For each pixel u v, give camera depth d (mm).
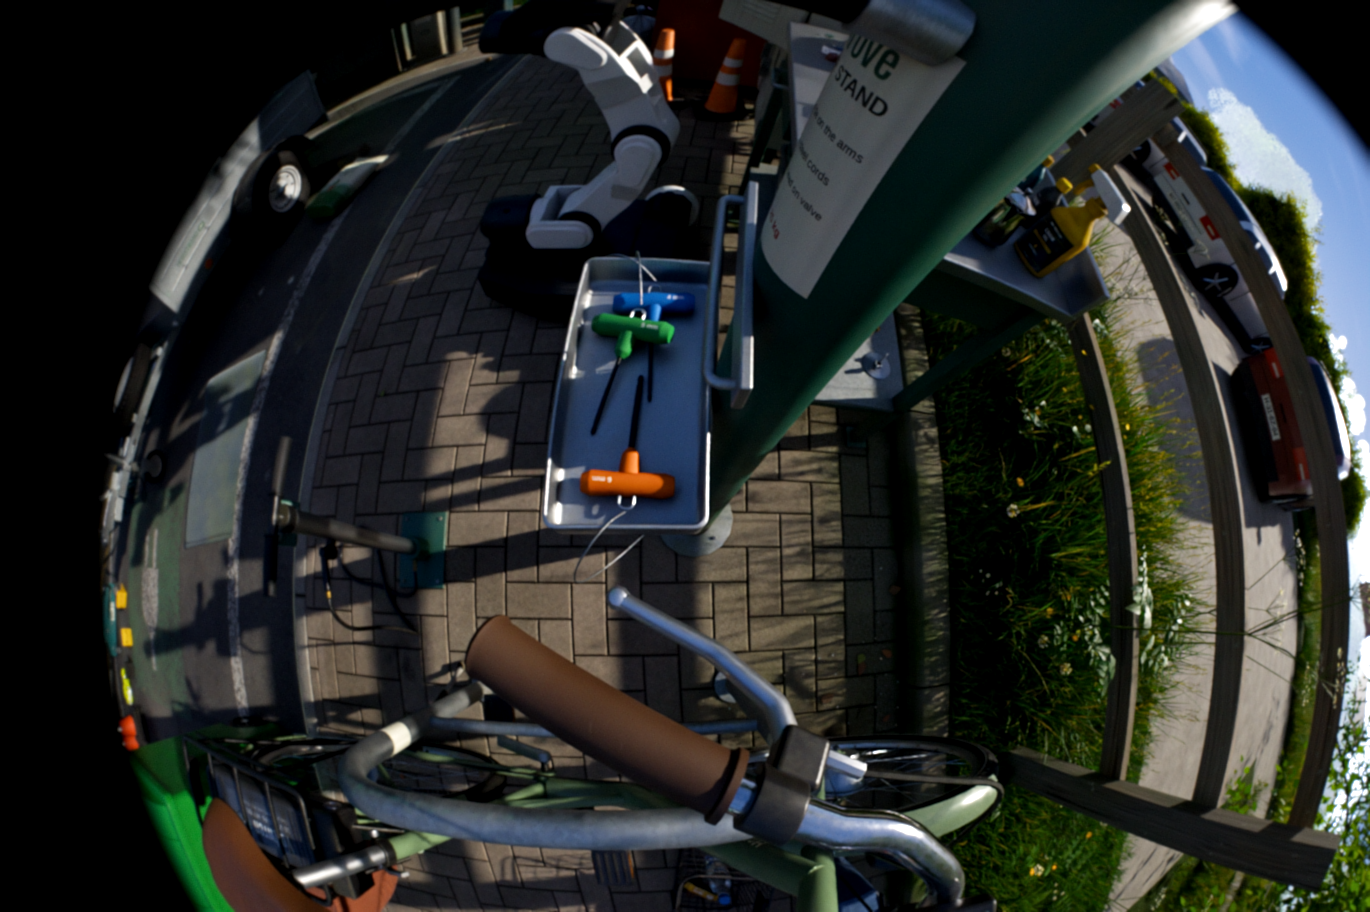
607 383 389
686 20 872
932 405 1383
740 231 257
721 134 1363
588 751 147
